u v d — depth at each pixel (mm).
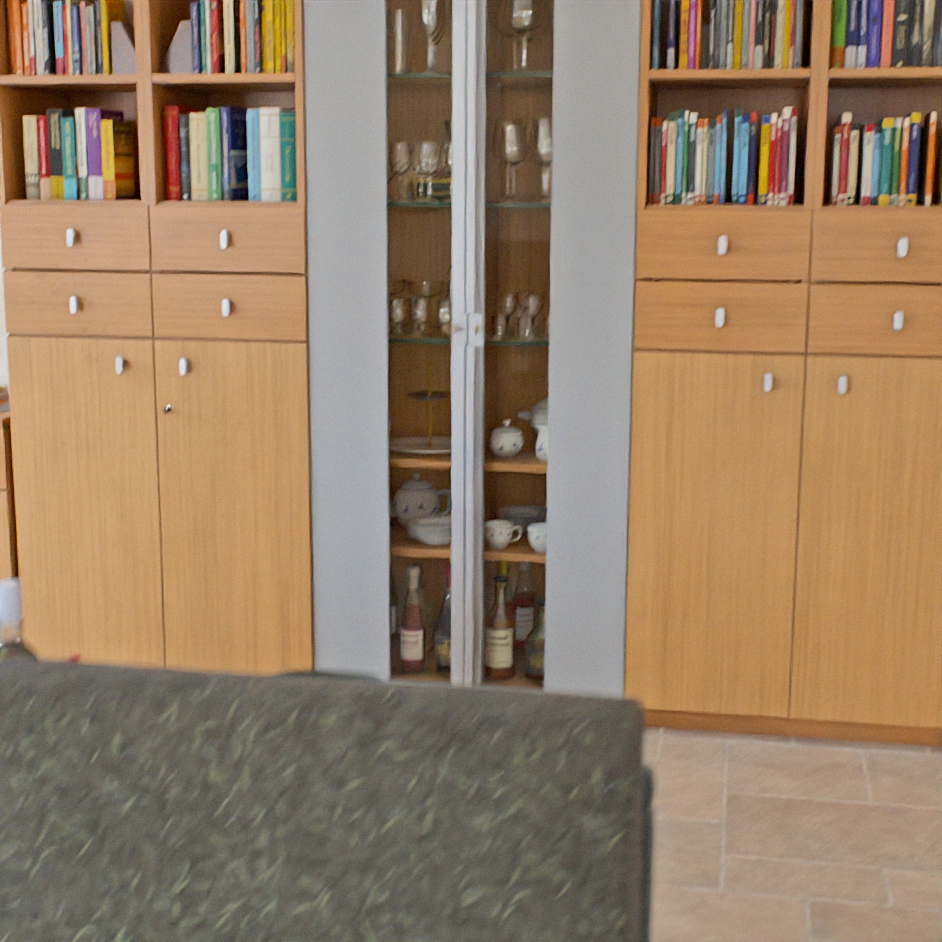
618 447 3652
